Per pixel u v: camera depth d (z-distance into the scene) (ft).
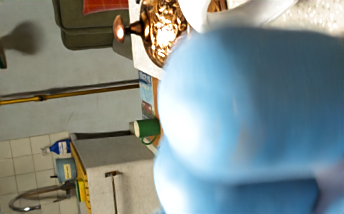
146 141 7.151
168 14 1.212
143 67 2.142
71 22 6.601
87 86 7.771
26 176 7.718
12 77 7.282
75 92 7.220
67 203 8.108
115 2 6.187
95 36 7.149
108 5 6.255
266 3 0.885
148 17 1.282
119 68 7.908
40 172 7.793
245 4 0.901
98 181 6.164
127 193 6.396
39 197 7.889
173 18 1.209
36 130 7.621
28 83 7.396
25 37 7.214
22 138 7.545
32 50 7.300
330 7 0.829
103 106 7.960
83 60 7.642
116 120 8.110
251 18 0.880
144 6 1.298
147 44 1.331
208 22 0.830
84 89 7.764
